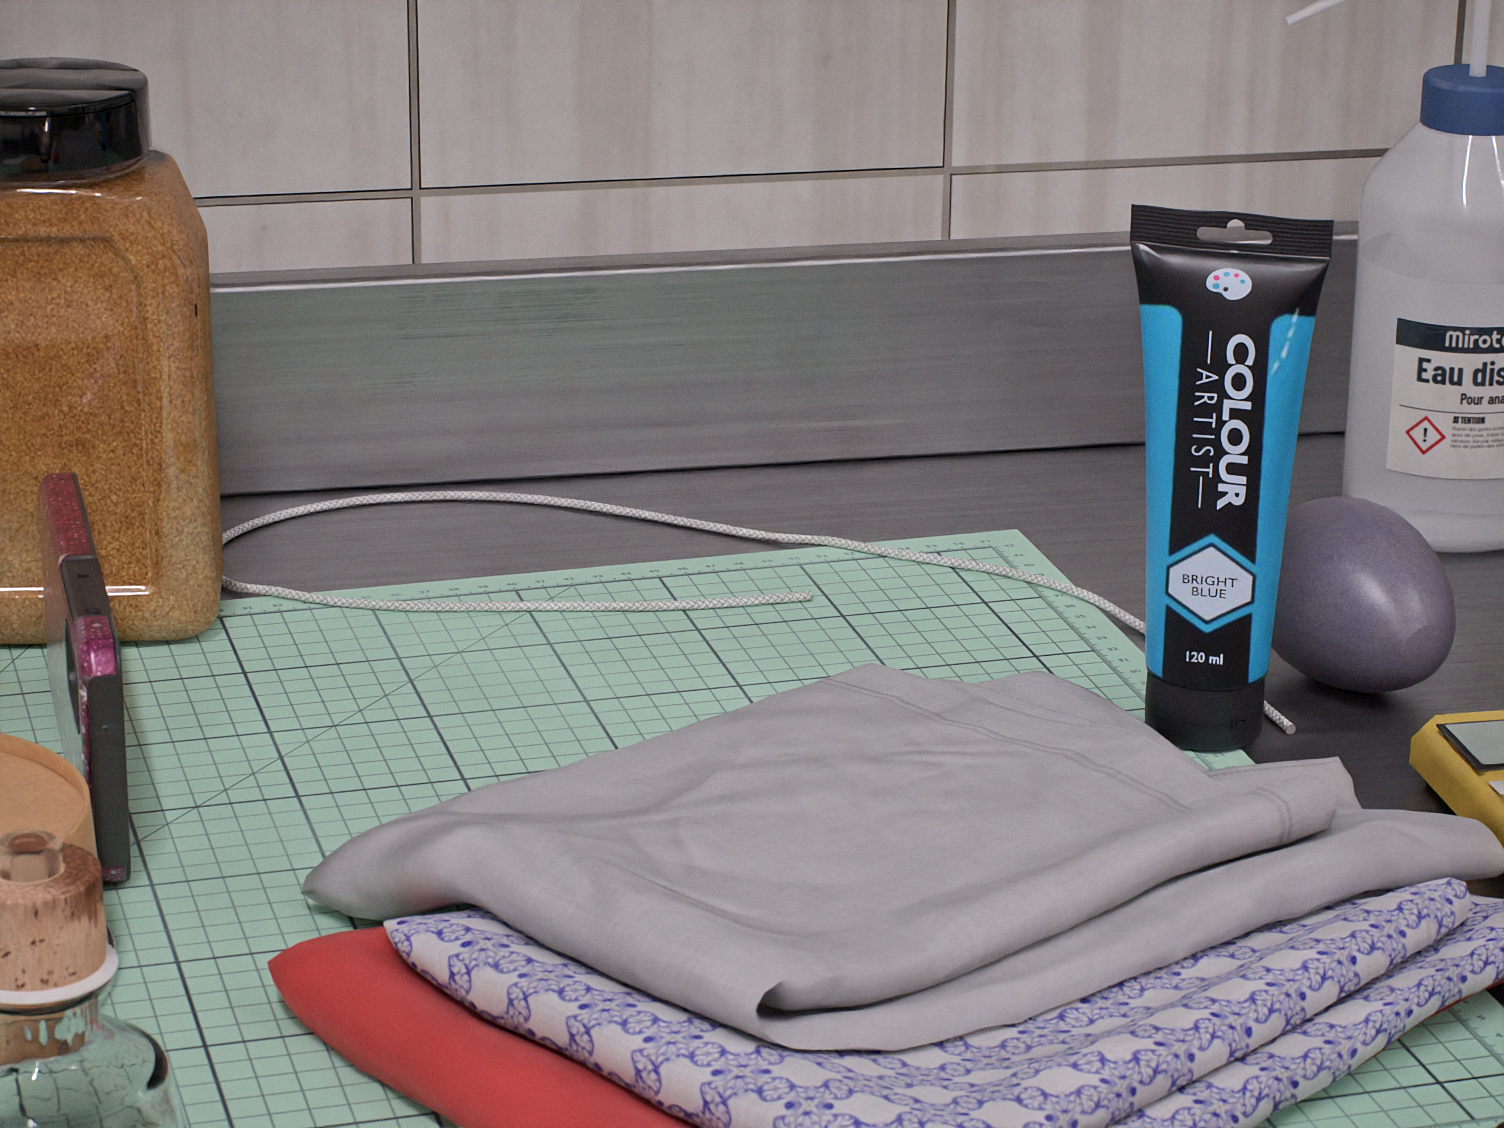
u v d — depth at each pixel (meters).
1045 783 1.094
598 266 1.397
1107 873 1.011
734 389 1.421
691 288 1.404
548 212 1.425
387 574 1.327
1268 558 1.164
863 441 1.439
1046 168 1.459
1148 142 1.464
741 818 1.057
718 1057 0.924
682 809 1.069
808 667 1.245
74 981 0.894
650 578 1.318
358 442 1.399
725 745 1.133
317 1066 0.987
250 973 1.036
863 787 1.083
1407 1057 0.999
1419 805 1.155
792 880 1.029
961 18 1.432
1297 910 1.028
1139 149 1.464
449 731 1.192
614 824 1.059
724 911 0.996
